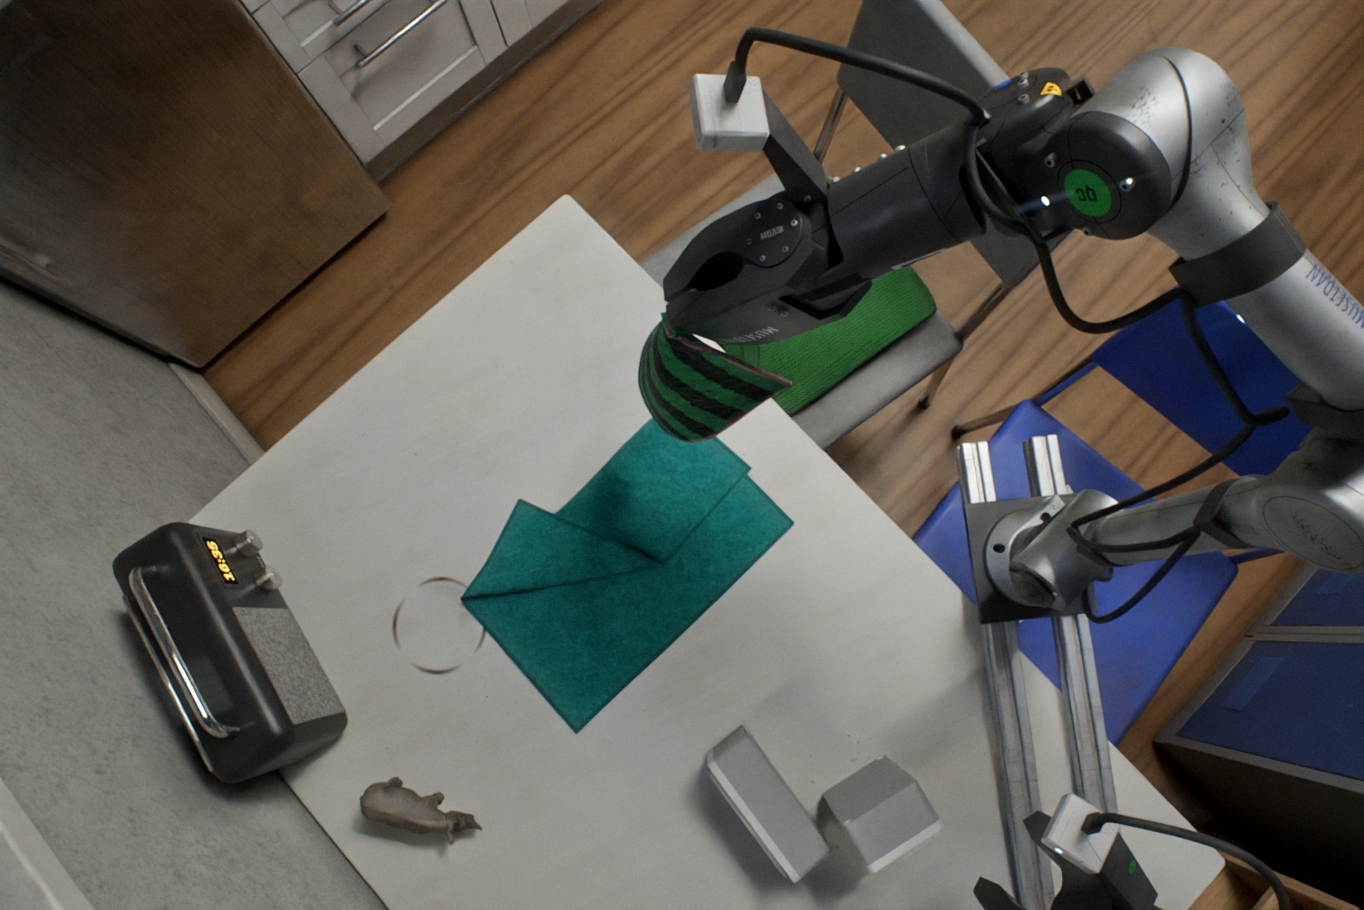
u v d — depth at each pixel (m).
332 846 0.839
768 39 0.353
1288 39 1.857
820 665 0.877
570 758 0.859
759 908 0.830
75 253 1.238
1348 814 1.098
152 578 0.740
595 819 0.847
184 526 0.766
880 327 1.175
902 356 1.220
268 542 0.902
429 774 0.855
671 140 1.802
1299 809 1.222
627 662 0.876
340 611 0.888
